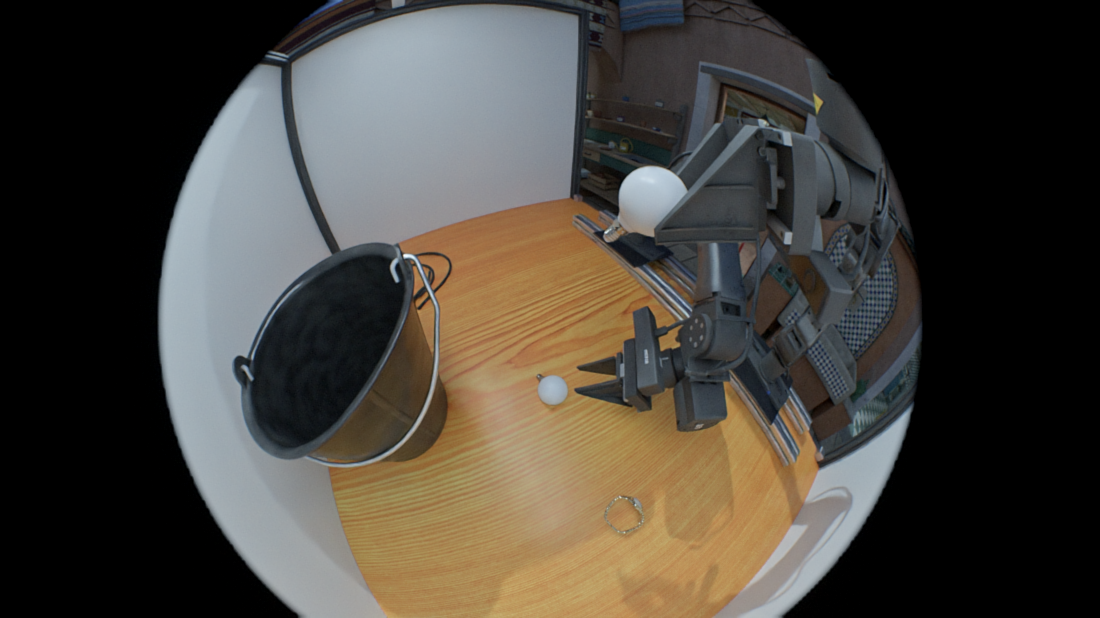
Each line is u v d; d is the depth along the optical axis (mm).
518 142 699
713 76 957
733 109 3156
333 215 544
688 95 1342
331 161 418
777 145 54
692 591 143
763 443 311
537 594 187
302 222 412
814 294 82
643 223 138
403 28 194
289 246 347
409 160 574
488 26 302
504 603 172
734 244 221
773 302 1263
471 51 367
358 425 155
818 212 65
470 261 668
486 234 765
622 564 217
